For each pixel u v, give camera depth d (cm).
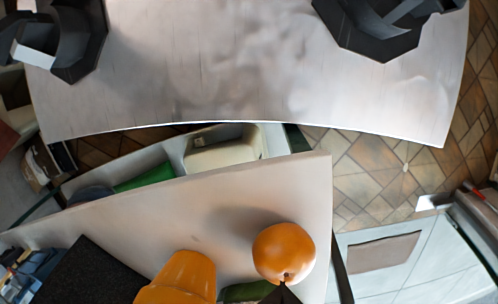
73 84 29.7
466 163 73.1
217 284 39.2
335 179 96.0
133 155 83.0
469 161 71.8
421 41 18.5
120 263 39.3
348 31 20.8
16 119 56.1
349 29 20.6
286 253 21.2
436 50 18.4
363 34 20.5
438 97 23.3
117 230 33.1
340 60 24.6
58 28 16.3
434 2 8.0
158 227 30.8
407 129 28.8
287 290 16.7
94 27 22.0
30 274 29.1
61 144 92.7
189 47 26.1
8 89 67.7
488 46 31.3
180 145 78.2
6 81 58.8
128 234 33.2
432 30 16.4
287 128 37.7
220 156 63.6
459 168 76.3
